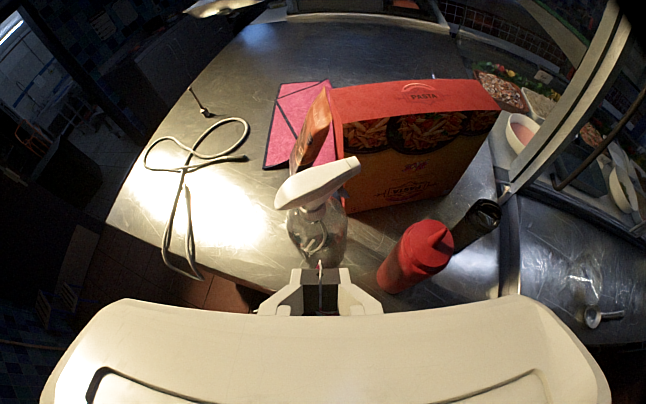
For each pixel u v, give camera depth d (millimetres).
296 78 592
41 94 2573
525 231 271
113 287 1537
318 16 771
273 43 727
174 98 1712
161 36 1313
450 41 574
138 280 1506
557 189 207
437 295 318
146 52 1263
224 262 418
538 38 868
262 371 58
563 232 242
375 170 292
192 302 1355
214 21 1752
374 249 371
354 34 660
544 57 977
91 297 1556
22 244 1003
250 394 51
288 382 54
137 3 1293
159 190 532
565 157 344
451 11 1225
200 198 489
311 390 51
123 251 1647
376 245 373
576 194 307
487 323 59
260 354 64
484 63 538
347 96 229
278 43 718
